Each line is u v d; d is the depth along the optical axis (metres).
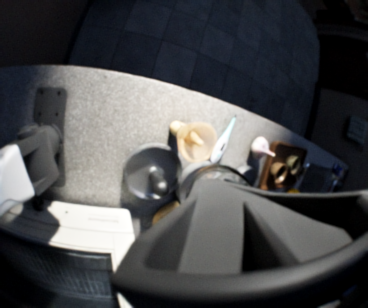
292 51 1.472
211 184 0.082
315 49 1.631
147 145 0.325
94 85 0.262
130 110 0.305
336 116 1.533
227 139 0.394
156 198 0.367
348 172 1.321
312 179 0.975
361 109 1.111
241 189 0.071
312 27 1.475
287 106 1.706
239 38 1.210
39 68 0.200
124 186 0.353
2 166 0.093
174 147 0.365
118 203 0.361
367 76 0.900
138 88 0.295
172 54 1.090
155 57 1.058
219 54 1.210
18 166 0.117
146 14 0.900
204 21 1.061
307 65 1.648
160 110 0.326
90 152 0.301
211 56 1.195
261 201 0.059
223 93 1.348
